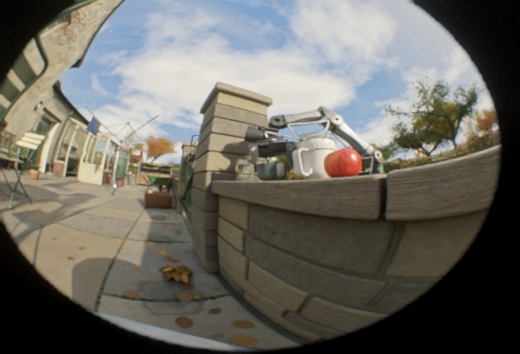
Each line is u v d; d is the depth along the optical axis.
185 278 0.284
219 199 0.498
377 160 0.433
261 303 0.143
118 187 3.046
